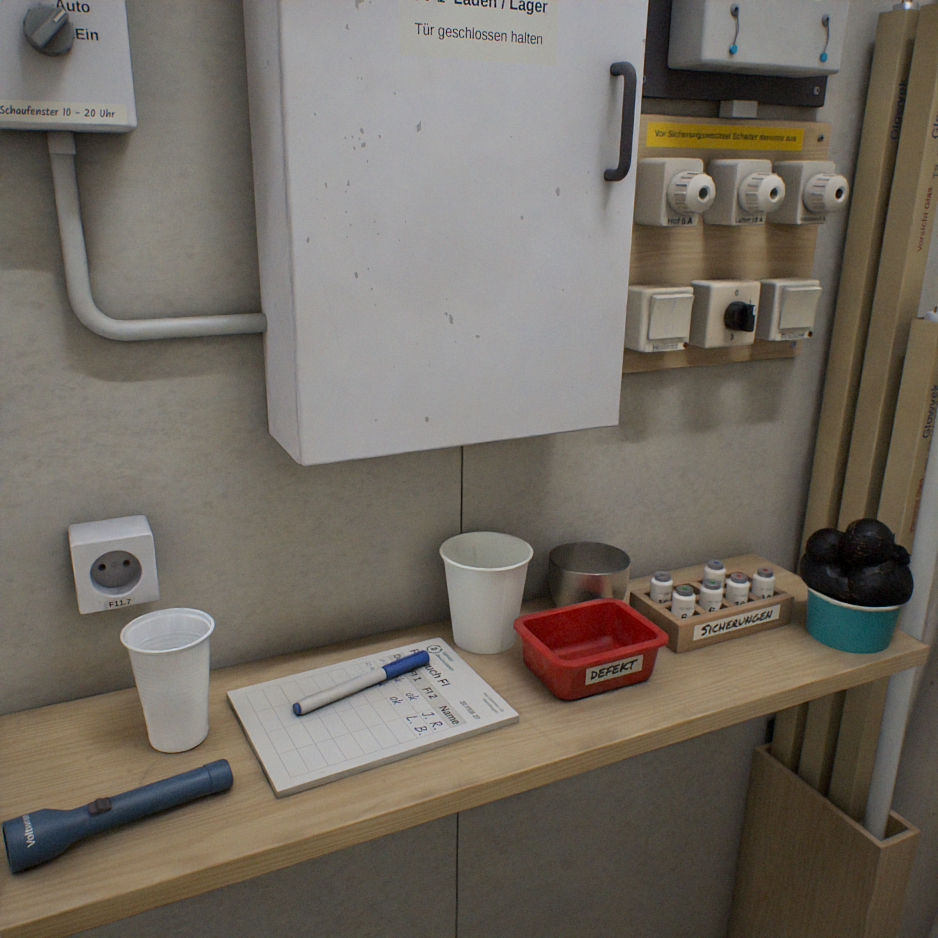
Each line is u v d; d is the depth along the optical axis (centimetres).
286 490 80.1
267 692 77.1
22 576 72.3
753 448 104.0
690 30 78.9
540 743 71.8
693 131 86.1
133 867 58.6
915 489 95.6
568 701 77.6
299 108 60.8
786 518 110.0
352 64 61.5
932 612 120.6
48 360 68.4
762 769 119.4
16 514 70.7
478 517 90.0
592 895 115.3
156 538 76.2
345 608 86.4
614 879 116.3
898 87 90.9
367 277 66.5
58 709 75.5
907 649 86.8
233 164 70.0
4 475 69.4
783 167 90.1
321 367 67.0
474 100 66.0
